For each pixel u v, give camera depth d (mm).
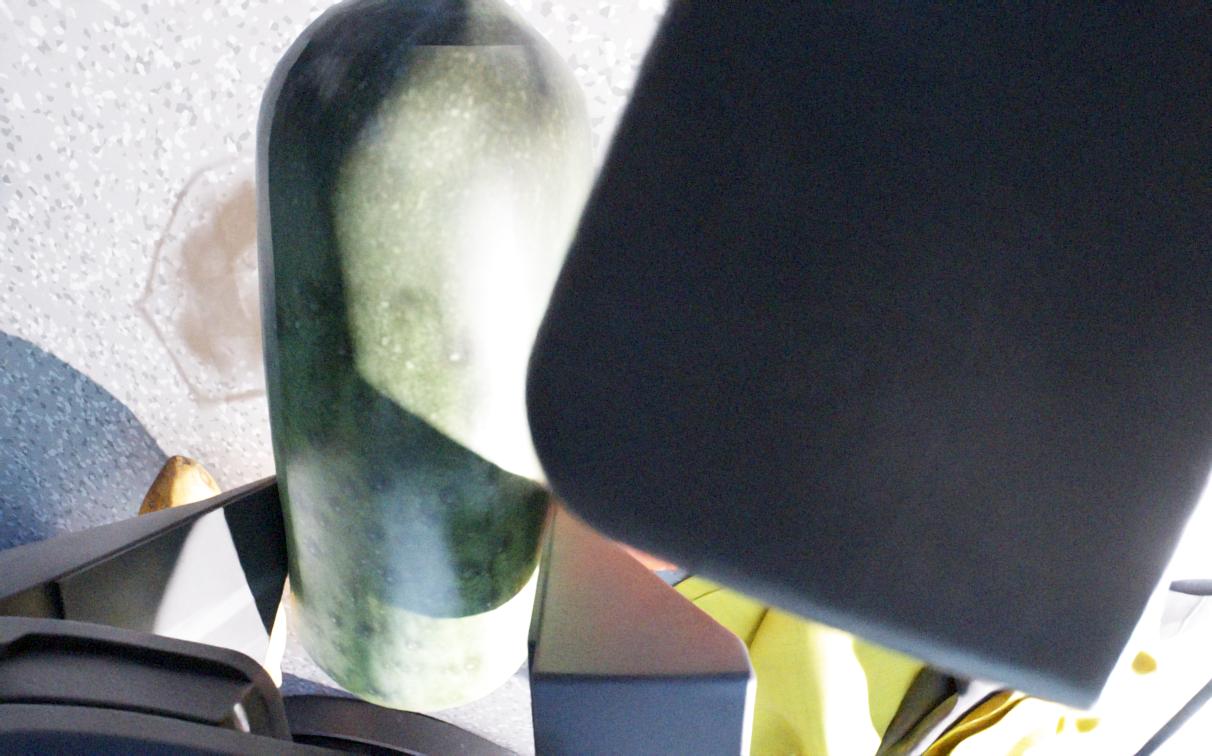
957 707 229
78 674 52
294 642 268
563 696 60
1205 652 285
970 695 228
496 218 86
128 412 204
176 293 181
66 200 163
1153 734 334
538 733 61
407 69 76
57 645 56
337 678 123
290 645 270
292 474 104
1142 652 261
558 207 94
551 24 146
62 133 153
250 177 163
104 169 159
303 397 95
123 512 231
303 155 77
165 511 102
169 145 157
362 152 76
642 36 147
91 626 59
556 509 116
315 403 95
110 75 145
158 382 198
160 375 196
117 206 165
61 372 196
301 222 82
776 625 231
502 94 82
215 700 51
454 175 81
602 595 80
